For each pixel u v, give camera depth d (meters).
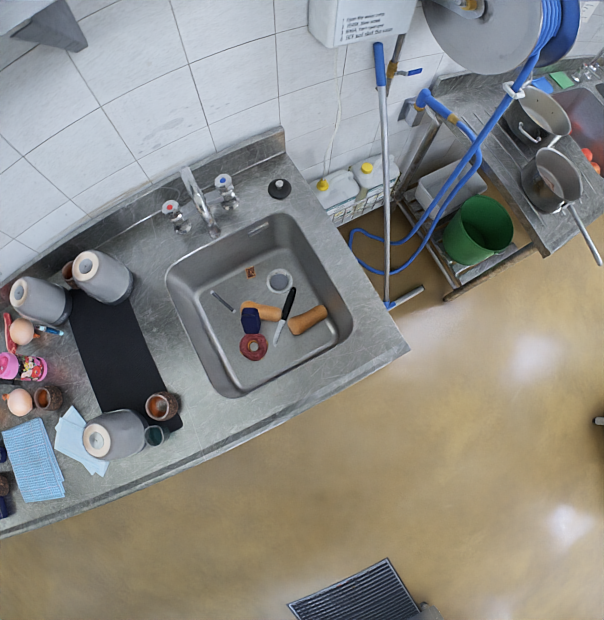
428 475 1.573
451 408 1.654
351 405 1.662
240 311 1.048
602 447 1.563
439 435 1.622
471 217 1.584
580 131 1.327
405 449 1.608
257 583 1.433
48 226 0.750
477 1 0.447
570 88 1.106
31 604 1.282
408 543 1.485
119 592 1.380
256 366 1.053
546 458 1.570
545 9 0.371
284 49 0.645
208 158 0.845
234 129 0.826
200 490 1.556
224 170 0.908
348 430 1.634
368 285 0.869
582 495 1.495
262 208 0.919
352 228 1.881
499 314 1.770
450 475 1.570
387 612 1.388
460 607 1.361
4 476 0.730
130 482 0.748
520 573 1.394
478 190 1.615
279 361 1.057
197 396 0.804
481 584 1.395
